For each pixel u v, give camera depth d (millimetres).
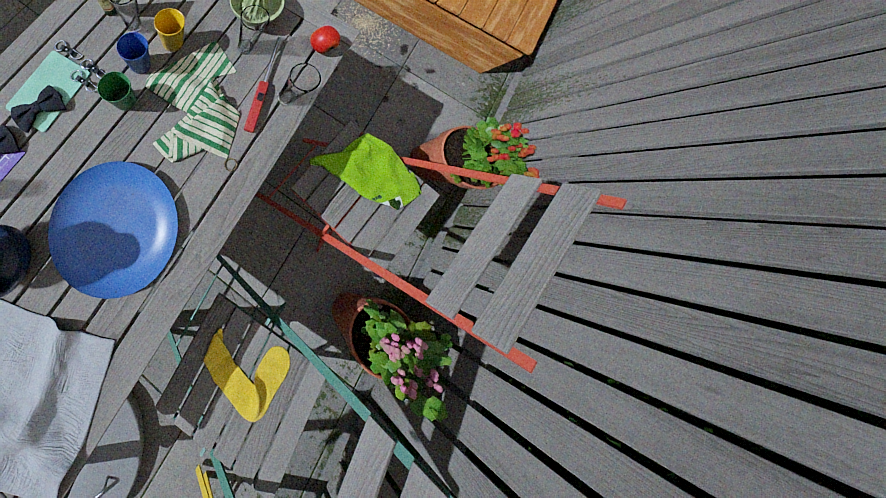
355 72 1501
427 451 828
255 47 710
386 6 1525
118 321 548
